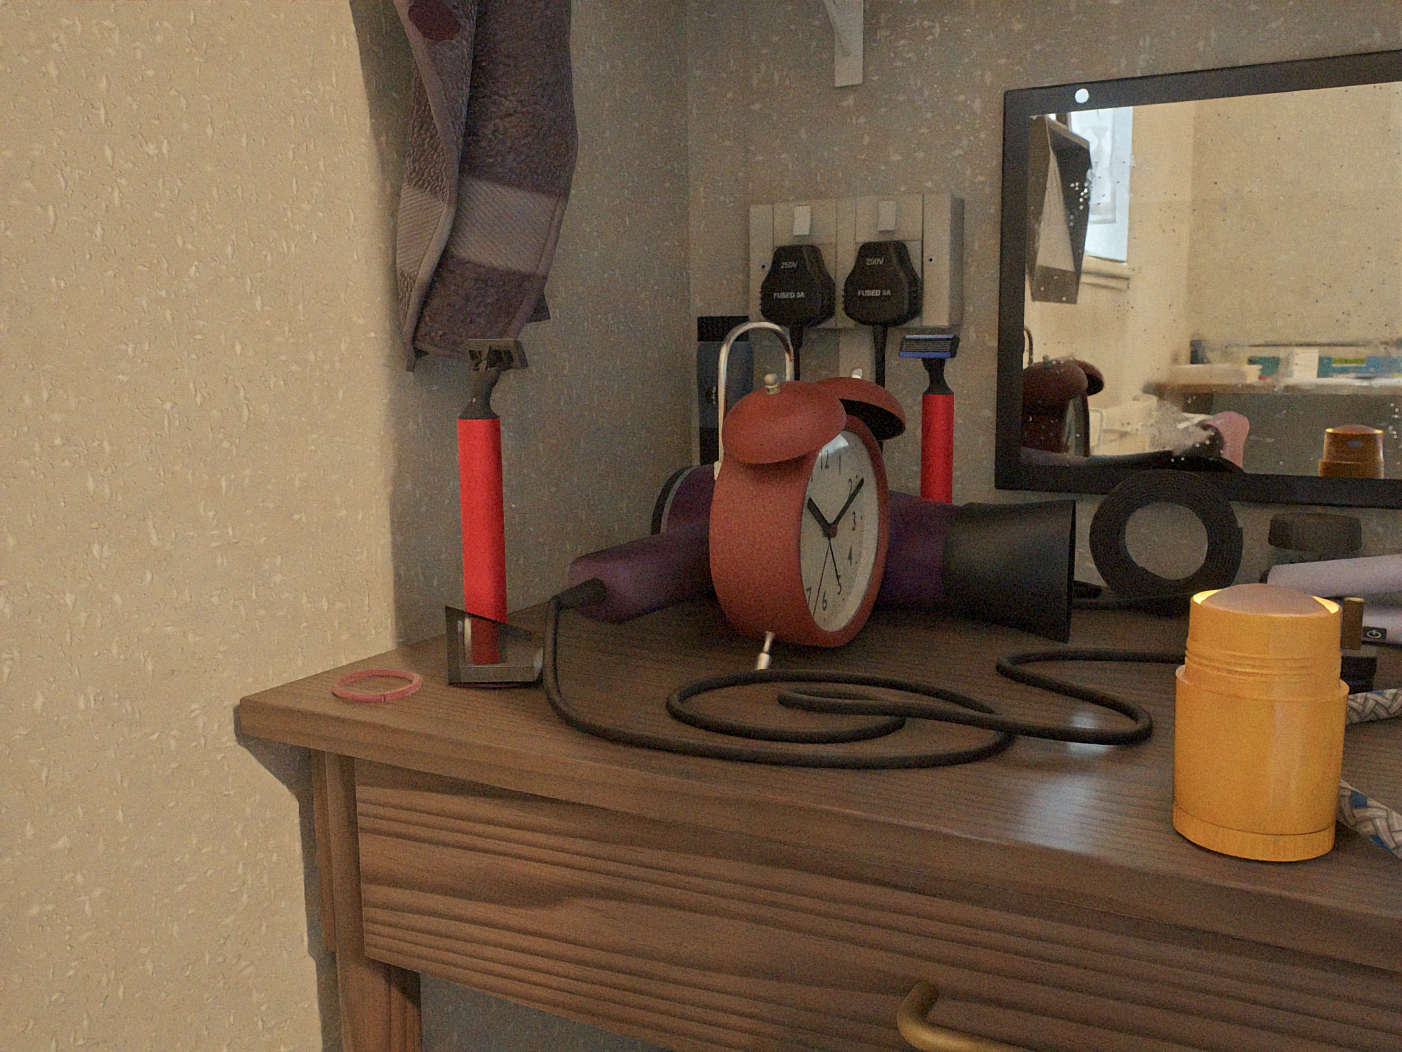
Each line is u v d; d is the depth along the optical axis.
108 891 0.536
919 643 0.662
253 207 0.579
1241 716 0.378
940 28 0.819
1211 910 0.375
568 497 0.815
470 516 0.577
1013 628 0.694
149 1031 0.559
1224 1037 0.393
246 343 0.581
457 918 0.546
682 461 0.943
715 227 0.918
